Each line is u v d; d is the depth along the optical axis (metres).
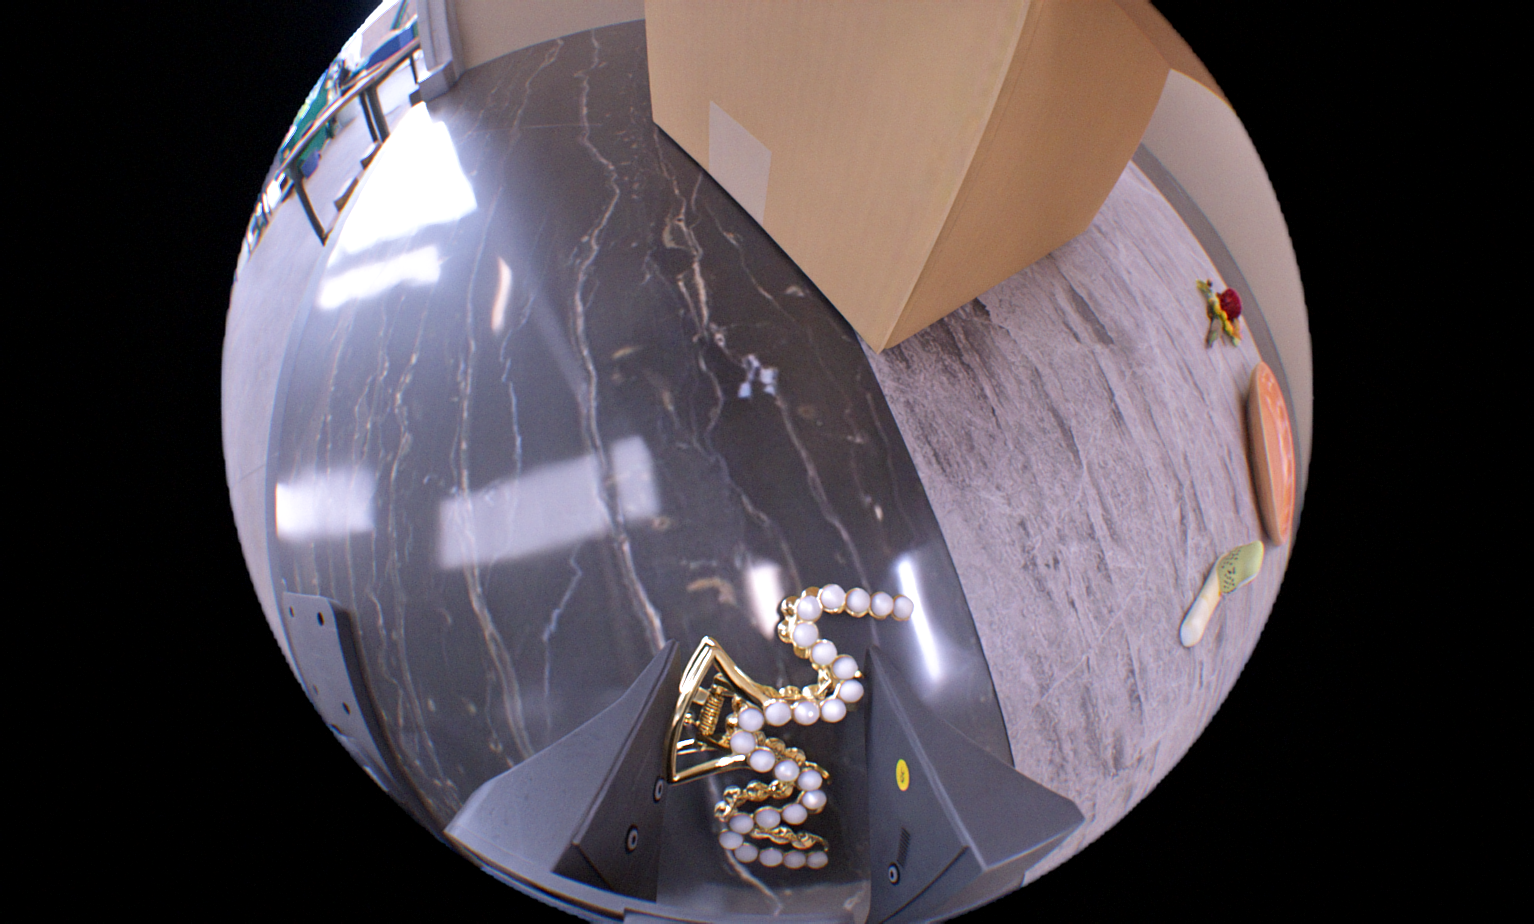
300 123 1.218
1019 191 0.112
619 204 0.193
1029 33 0.053
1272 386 0.162
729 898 0.064
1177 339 0.188
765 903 0.063
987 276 0.161
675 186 0.201
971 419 0.150
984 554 0.127
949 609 0.119
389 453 0.126
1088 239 0.218
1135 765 0.074
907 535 0.130
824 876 0.072
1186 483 0.142
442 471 0.127
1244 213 0.239
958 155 0.085
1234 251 0.293
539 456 0.133
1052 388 0.160
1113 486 0.140
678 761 0.093
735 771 0.093
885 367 0.157
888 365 0.158
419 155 0.229
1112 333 0.180
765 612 0.117
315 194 1.742
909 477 0.139
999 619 0.117
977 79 0.068
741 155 0.167
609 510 0.128
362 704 0.070
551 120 0.238
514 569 0.115
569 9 0.327
